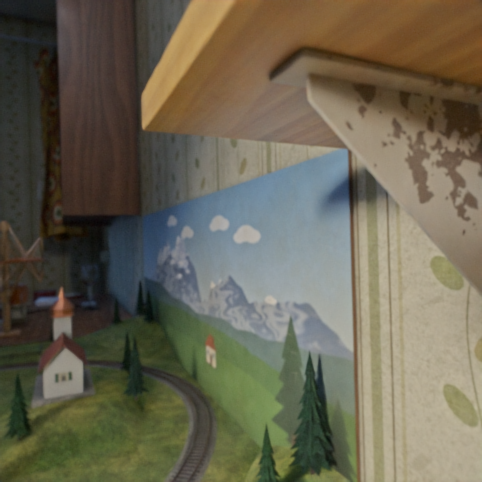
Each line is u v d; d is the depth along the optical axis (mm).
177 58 146
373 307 330
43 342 1105
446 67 141
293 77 139
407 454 300
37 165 2441
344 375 358
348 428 354
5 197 2365
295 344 433
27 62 2427
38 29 2455
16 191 2390
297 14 105
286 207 444
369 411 337
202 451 508
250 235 531
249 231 533
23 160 2409
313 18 107
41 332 1232
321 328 389
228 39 117
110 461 494
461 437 258
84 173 1221
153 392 716
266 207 487
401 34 117
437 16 108
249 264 536
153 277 1112
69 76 1208
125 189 1273
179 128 209
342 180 354
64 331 691
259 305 511
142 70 1212
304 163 409
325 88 139
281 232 455
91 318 1439
